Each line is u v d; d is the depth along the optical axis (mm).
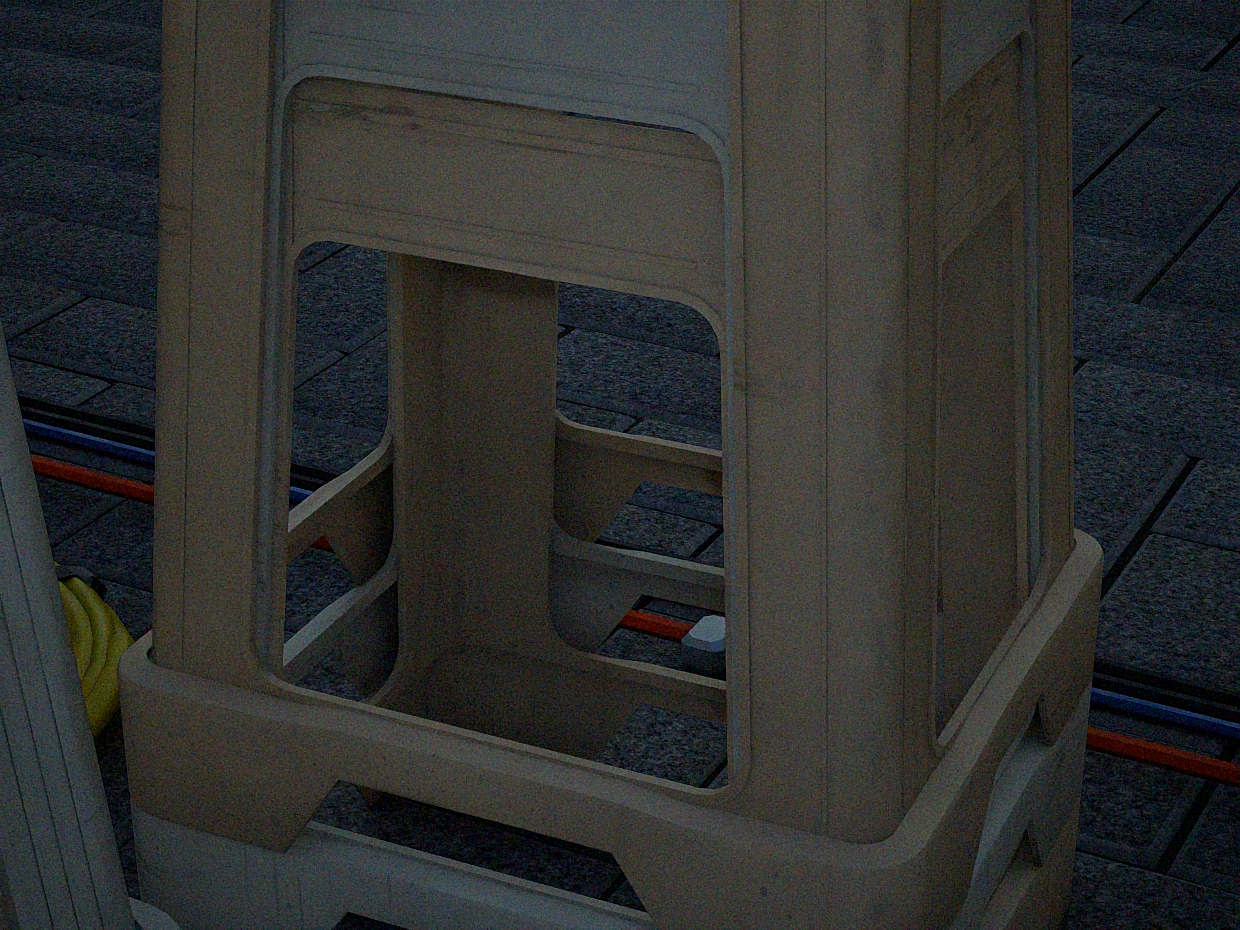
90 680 1270
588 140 838
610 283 852
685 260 839
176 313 924
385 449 1144
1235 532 1483
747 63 797
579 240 853
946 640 1127
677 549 1463
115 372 1687
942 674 1154
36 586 666
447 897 955
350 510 1150
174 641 979
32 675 670
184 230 910
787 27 787
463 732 936
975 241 1029
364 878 969
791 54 790
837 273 809
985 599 1108
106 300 1796
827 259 809
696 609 1402
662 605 1409
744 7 791
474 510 1206
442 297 1140
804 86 792
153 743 987
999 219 1020
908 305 824
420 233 878
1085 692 1094
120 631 1344
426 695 1260
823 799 879
